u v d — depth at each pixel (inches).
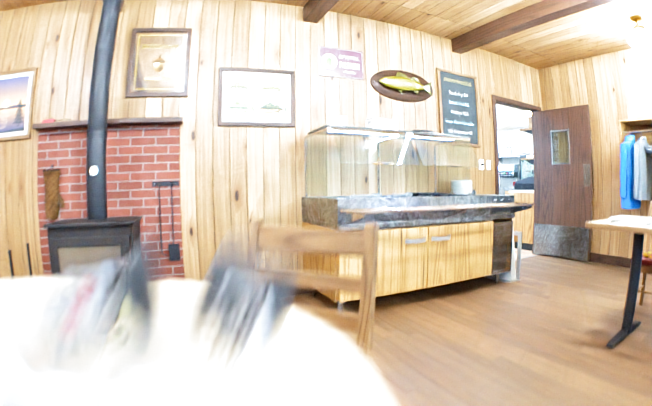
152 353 3.44
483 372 65.74
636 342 63.77
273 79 119.35
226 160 115.66
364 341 35.74
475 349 76.95
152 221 106.18
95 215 85.42
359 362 15.46
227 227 117.04
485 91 159.06
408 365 72.29
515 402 53.01
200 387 12.89
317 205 112.09
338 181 131.55
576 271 138.41
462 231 116.85
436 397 58.59
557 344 72.89
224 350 4.16
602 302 95.59
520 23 112.40
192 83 109.39
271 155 121.45
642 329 69.61
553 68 166.82
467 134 154.31
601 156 146.44
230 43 113.13
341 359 15.82
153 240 106.56
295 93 123.37
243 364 2.82
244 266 5.33
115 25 84.22
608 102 138.44
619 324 76.35
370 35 133.50
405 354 77.70
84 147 95.89
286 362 15.52
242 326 4.02
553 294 110.96
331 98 128.67
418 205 108.90
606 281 117.58
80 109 95.28
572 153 157.31
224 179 115.79
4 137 83.56
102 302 4.35
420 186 145.89
